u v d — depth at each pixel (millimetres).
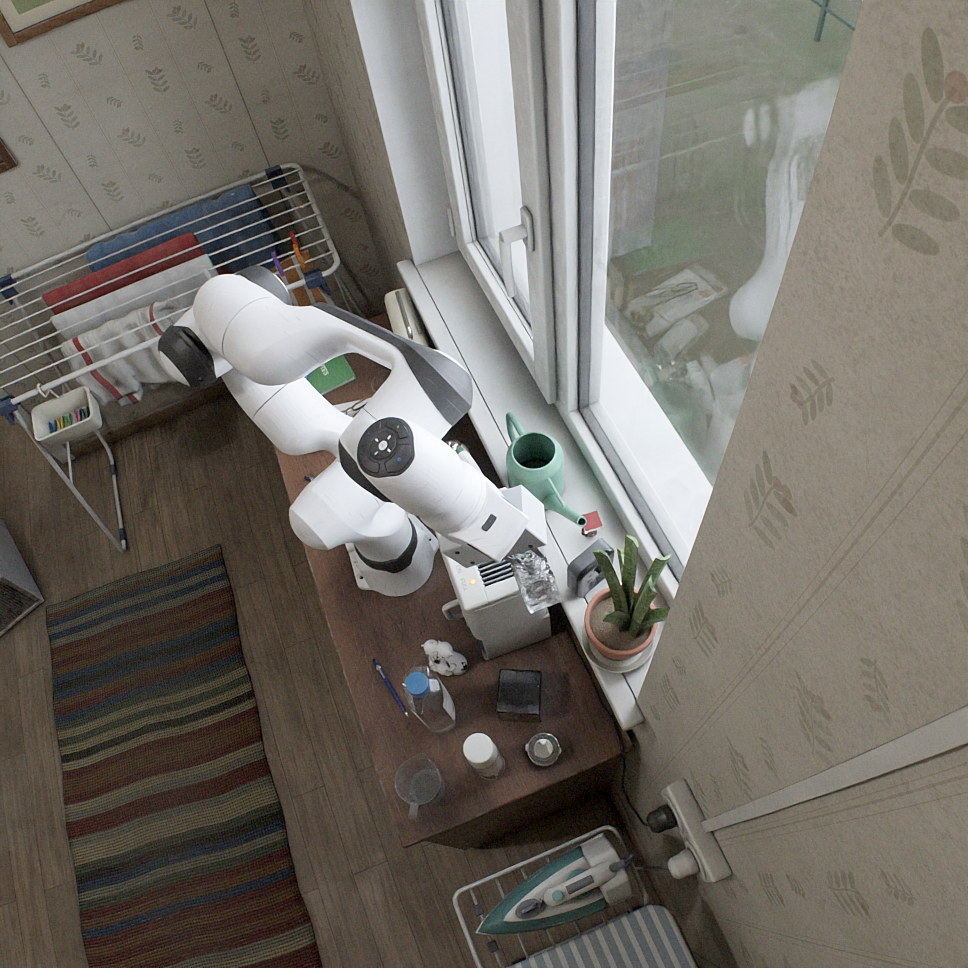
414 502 782
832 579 418
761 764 672
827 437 367
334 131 2144
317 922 1931
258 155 2109
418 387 829
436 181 1514
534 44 780
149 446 2789
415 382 830
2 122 1706
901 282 272
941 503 299
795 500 426
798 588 465
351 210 2410
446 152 1366
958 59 203
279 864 2007
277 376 929
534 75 814
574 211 965
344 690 2254
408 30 1216
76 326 1923
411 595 1463
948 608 320
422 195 1530
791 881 713
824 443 372
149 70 1771
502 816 1530
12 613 2406
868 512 357
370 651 1414
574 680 1351
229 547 2537
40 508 2700
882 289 284
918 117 229
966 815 359
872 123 250
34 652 2406
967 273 238
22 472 2795
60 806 2139
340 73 1608
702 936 1475
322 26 1584
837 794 521
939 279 252
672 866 995
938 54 209
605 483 1315
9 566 2391
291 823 2070
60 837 2091
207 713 2247
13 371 2355
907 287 270
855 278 298
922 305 266
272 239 2248
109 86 1759
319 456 1646
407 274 1675
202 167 2065
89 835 2081
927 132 228
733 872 959
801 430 390
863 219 278
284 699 2256
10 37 1537
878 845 480
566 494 1359
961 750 346
